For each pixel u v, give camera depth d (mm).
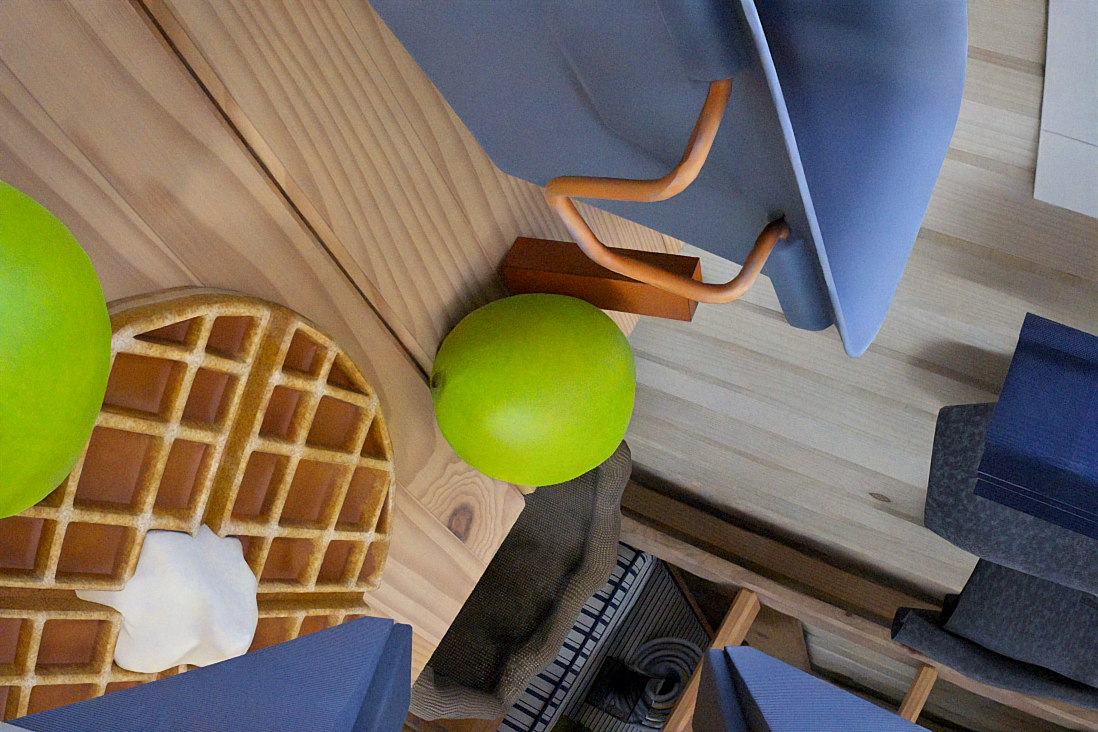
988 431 427
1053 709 952
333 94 259
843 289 278
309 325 258
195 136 225
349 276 294
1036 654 756
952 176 528
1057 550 595
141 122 210
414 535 361
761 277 753
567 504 1029
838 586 1181
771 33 315
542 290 347
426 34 252
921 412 796
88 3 186
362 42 261
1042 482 436
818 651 1782
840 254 283
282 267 265
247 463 261
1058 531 594
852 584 1176
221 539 252
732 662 88
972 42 441
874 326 278
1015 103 449
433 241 316
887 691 1784
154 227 224
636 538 1264
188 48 215
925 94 295
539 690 1286
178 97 216
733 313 830
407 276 311
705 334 911
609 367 310
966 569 1027
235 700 67
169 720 61
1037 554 601
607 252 220
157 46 206
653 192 176
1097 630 722
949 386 726
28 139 186
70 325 148
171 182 224
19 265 138
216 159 233
